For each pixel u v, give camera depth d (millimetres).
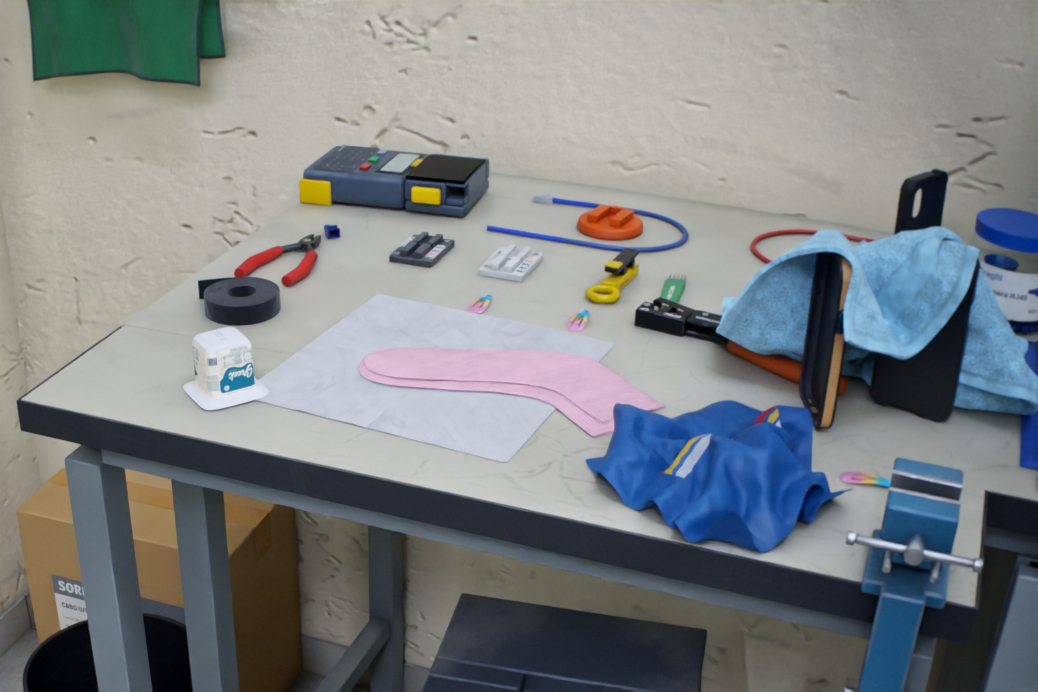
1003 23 1325
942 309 1034
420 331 1281
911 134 1433
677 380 1181
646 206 1573
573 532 995
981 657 1162
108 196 1980
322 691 1909
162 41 1721
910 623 877
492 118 1659
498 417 1130
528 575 1967
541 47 1586
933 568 834
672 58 1521
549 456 1073
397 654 2095
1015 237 1206
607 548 989
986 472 1028
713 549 952
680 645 1548
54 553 2041
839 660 1797
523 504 1013
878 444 1073
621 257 1362
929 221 1227
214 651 1524
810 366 1139
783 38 1450
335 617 2175
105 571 1287
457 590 2039
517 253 1422
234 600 1946
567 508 1006
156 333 1299
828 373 1060
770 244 1463
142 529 1972
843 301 1028
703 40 1493
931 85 1396
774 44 1458
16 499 2275
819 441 1080
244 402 1169
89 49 1782
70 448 2262
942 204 1232
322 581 2151
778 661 1843
